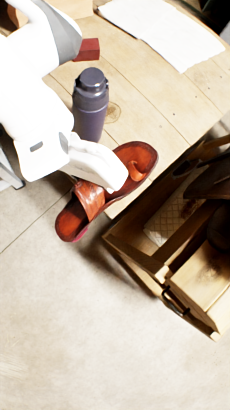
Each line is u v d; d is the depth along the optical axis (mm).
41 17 270
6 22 644
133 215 1248
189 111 666
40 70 333
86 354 1319
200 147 1327
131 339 1355
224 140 1141
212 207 704
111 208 614
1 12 648
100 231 1403
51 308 1330
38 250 1357
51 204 1391
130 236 1245
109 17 653
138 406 1305
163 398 1327
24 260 1343
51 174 1408
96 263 1382
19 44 292
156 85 664
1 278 1318
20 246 1348
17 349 1279
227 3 1575
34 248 1356
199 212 769
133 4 672
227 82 695
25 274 1335
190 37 690
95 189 453
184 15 704
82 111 438
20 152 324
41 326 1312
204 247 591
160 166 638
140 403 1310
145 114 650
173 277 579
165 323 1385
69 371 1296
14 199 1371
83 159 350
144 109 651
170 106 661
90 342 1330
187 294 546
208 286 537
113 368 1325
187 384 1353
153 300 1393
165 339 1375
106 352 1332
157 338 1371
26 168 314
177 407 1326
